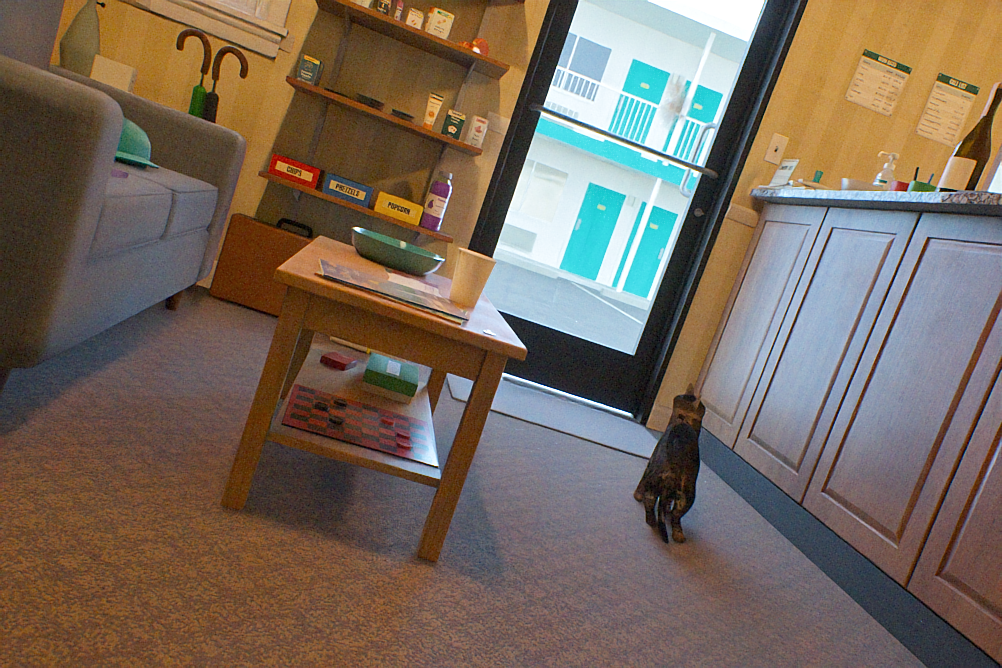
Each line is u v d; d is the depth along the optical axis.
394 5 3.305
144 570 1.257
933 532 2.111
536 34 3.393
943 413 2.203
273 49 3.261
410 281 1.934
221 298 3.226
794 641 1.877
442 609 1.445
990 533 1.951
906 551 2.178
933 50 3.617
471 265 1.845
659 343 3.776
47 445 1.551
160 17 3.209
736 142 3.648
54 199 1.454
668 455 2.314
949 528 2.067
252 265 3.214
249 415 1.519
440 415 2.692
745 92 3.652
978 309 2.202
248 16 3.210
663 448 2.363
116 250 1.825
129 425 1.762
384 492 1.876
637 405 3.801
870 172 3.676
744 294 3.508
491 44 3.377
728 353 3.480
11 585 1.125
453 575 1.588
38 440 1.559
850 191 2.820
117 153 2.287
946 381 2.228
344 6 3.008
